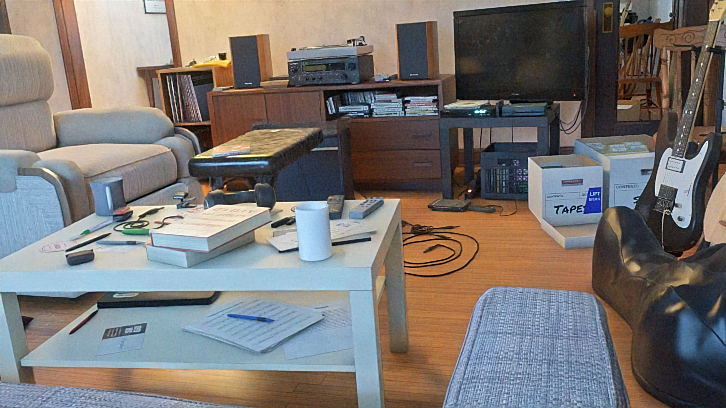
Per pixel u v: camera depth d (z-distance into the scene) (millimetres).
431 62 3692
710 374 1456
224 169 2146
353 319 1352
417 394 1679
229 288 1379
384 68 4385
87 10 5453
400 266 1839
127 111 3102
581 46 3247
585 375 520
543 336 600
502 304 680
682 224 2242
